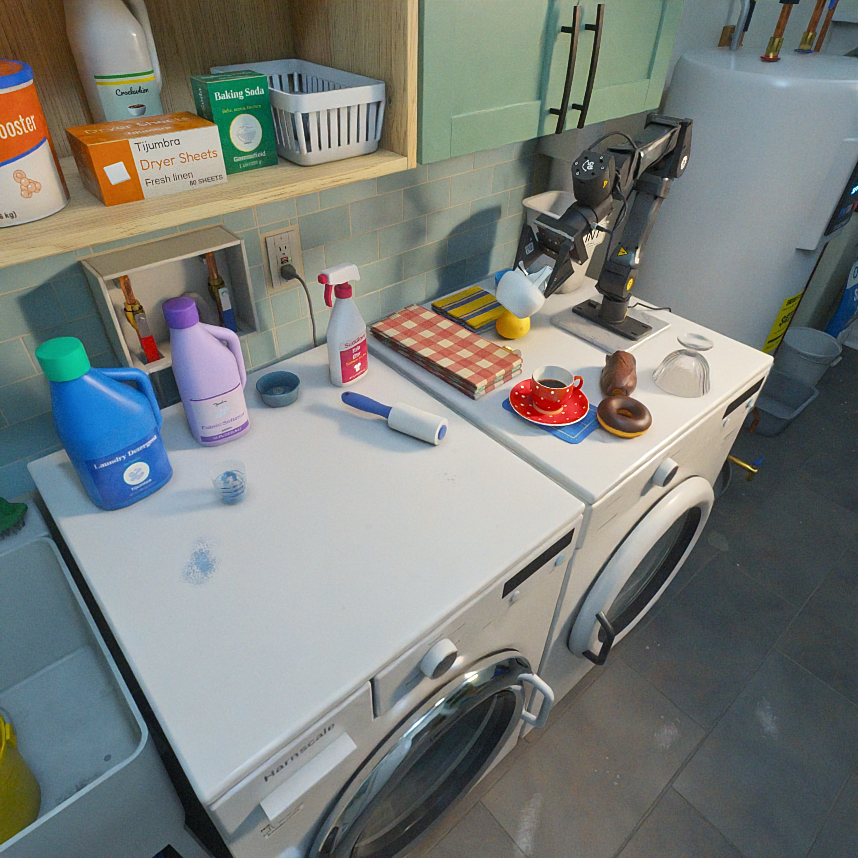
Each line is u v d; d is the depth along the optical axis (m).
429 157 0.982
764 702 1.746
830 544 2.209
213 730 0.706
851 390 2.969
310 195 1.244
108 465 0.909
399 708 0.907
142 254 1.035
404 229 1.461
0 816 0.904
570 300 1.552
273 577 0.873
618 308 1.394
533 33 1.008
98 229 0.707
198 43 0.960
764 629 1.931
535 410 1.173
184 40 0.945
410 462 1.068
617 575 1.267
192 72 0.975
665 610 1.977
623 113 1.269
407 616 0.828
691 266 1.741
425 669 0.851
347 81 0.972
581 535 1.079
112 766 1.072
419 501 0.995
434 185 1.455
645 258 1.866
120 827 0.868
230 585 0.861
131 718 1.135
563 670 1.538
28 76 0.670
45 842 0.764
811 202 1.568
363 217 1.361
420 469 1.054
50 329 1.037
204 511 0.968
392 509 0.980
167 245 1.067
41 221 0.718
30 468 1.037
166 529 0.938
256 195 0.817
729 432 1.447
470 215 1.590
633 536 1.271
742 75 1.452
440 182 1.463
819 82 1.395
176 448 1.083
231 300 1.236
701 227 1.672
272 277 1.277
